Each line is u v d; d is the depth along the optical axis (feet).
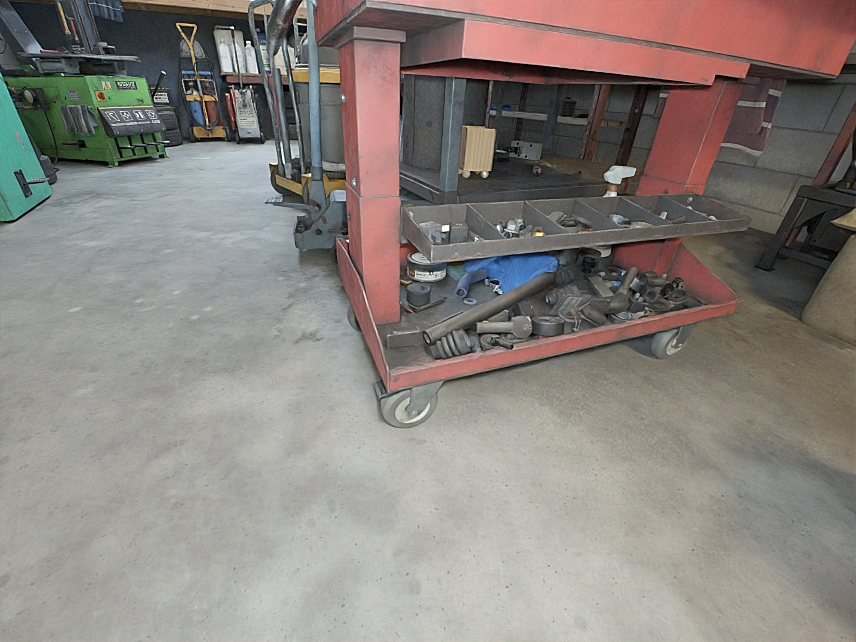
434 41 1.464
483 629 1.373
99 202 6.074
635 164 8.141
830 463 2.089
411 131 4.375
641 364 2.853
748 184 6.369
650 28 1.463
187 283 3.684
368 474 1.930
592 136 7.460
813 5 1.683
